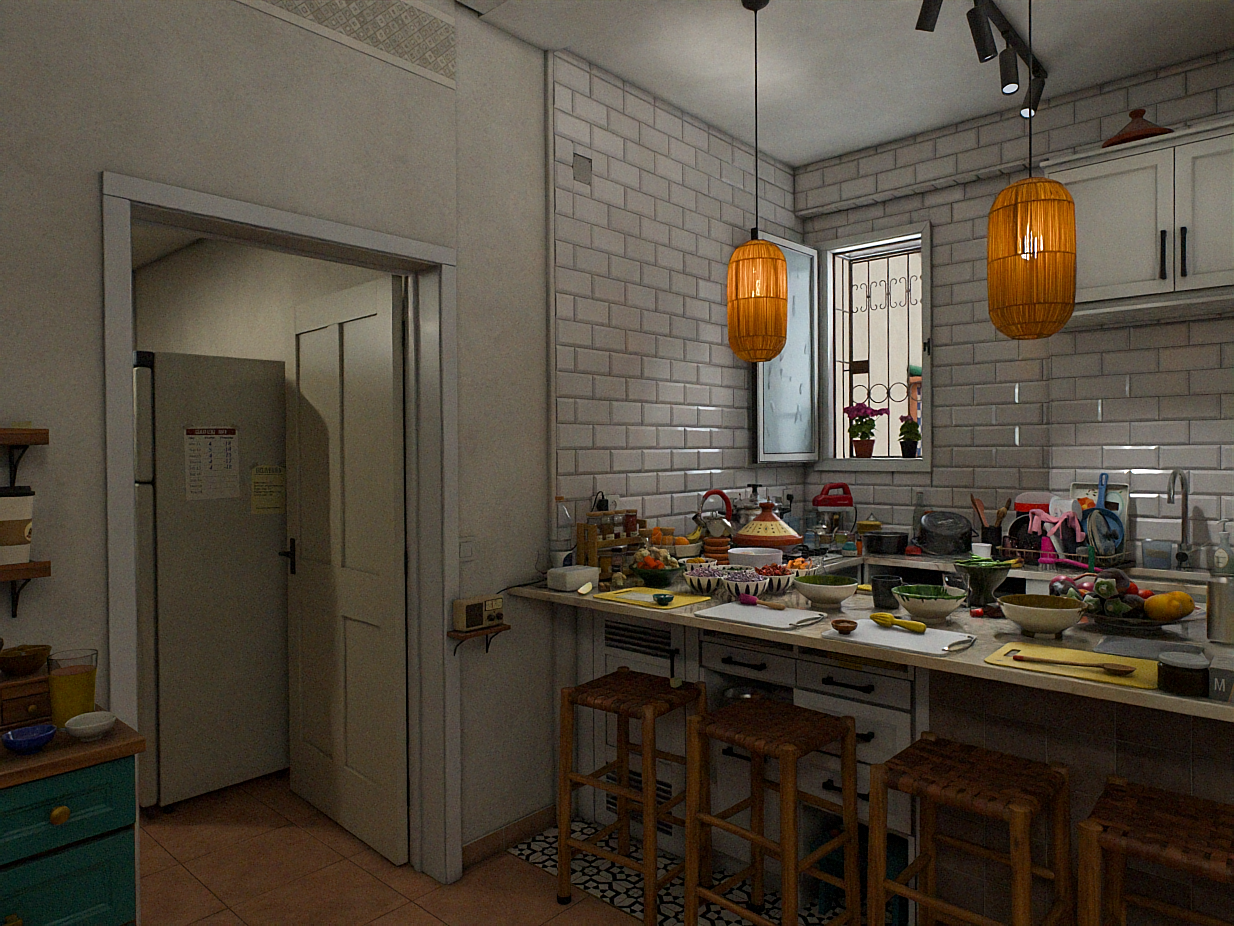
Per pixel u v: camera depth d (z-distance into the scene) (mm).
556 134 3013
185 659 3167
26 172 1780
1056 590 2194
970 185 3817
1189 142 2893
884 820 1864
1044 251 2035
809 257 4287
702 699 2550
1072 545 3234
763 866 2455
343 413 3002
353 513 2955
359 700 2940
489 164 2807
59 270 1827
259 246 2299
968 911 1735
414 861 2717
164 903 2528
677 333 3562
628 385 3315
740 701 2392
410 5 2520
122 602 1910
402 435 2739
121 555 1909
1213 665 1530
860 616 2294
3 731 1592
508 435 2873
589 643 3051
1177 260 2921
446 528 2612
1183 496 3120
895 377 6095
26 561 1682
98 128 1884
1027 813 1647
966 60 3143
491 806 2817
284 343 3664
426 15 2565
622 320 3285
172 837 2962
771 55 3091
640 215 3381
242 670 3333
